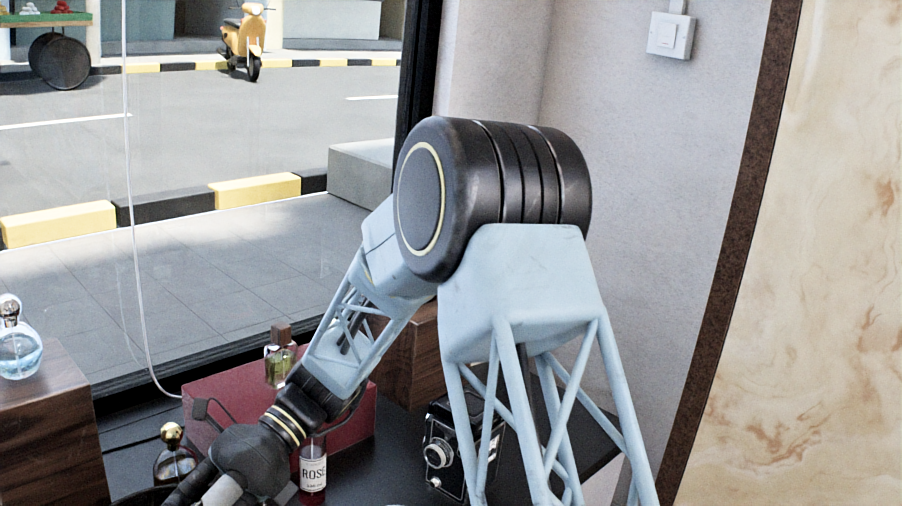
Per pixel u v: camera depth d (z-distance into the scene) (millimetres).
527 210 430
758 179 970
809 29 872
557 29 1539
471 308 411
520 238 420
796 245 949
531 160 437
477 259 409
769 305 995
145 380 1112
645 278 1508
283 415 787
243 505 772
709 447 1110
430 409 975
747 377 1041
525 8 1461
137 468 948
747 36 1237
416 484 1003
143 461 966
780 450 1018
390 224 543
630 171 1483
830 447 957
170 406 1110
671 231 1441
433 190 433
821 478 973
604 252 1572
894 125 817
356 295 747
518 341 433
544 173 438
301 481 914
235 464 718
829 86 870
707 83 1317
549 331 425
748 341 1030
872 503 918
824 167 898
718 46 1283
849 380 922
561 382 1735
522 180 430
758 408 1035
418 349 1142
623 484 1653
